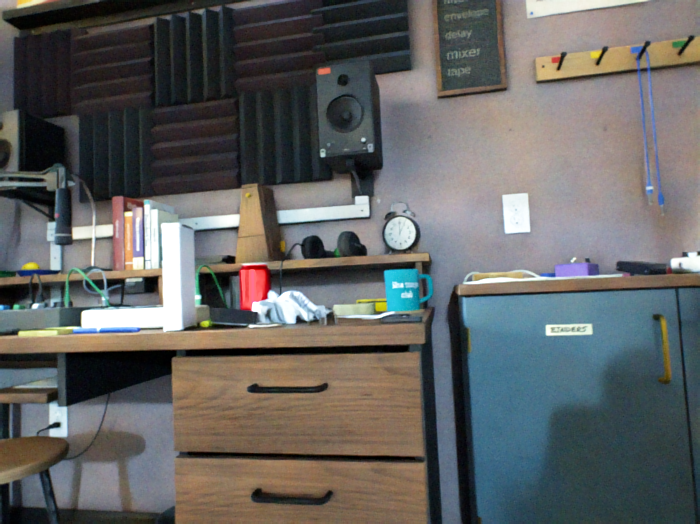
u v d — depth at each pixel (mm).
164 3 1647
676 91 1334
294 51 1546
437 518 1036
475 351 984
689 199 1313
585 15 1392
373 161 1344
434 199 1448
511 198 1400
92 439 1629
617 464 921
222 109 1566
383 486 750
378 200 1481
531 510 946
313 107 1504
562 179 1380
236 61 1587
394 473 747
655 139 1288
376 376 761
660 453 908
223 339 793
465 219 1427
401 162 1474
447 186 1443
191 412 819
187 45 1612
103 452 1618
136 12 1671
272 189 1551
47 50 1711
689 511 893
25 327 1013
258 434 794
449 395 1408
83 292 1667
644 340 924
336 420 770
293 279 1521
